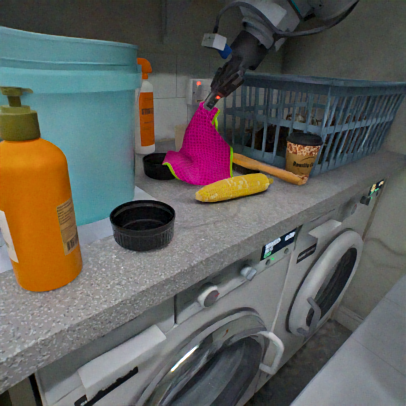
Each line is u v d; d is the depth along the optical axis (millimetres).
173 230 433
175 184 645
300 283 904
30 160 264
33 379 423
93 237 435
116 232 398
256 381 994
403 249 1084
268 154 800
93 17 720
